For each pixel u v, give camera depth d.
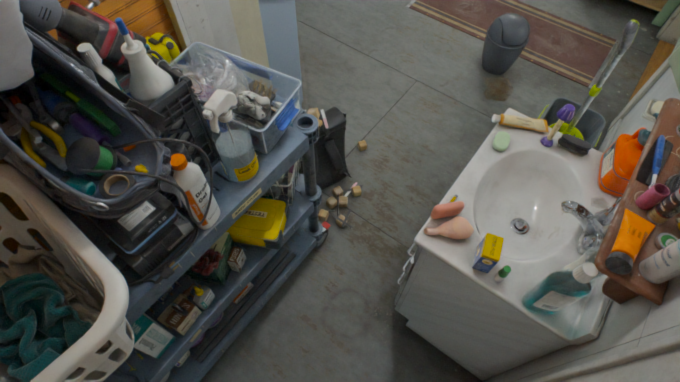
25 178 0.756
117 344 0.742
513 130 1.394
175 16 1.234
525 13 3.018
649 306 0.823
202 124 0.997
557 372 0.962
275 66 2.061
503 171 1.372
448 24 2.932
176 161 0.818
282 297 1.862
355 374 1.697
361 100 2.525
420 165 2.271
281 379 1.681
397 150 2.324
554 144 1.365
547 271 1.126
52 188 0.641
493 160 1.325
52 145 0.756
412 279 1.406
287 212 1.398
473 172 1.298
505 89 2.598
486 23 2.946
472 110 2.498
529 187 1.401
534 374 1.192
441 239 1.171
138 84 0.840
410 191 2.179
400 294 1.614
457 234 1.138
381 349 1.751
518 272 1.122
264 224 1.338
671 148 0.973
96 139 0.755
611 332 0.906
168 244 0.948
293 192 1.539
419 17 2.976
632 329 0.830
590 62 2.745
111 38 0.810
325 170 2.069
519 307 1.073
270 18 1.830
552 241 1.246
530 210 1.379
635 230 0.825
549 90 2.602
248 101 1.002
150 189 0.721
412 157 2.299
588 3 3.106
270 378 1.682
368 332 1.787
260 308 1.660
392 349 1.752
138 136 0.792
